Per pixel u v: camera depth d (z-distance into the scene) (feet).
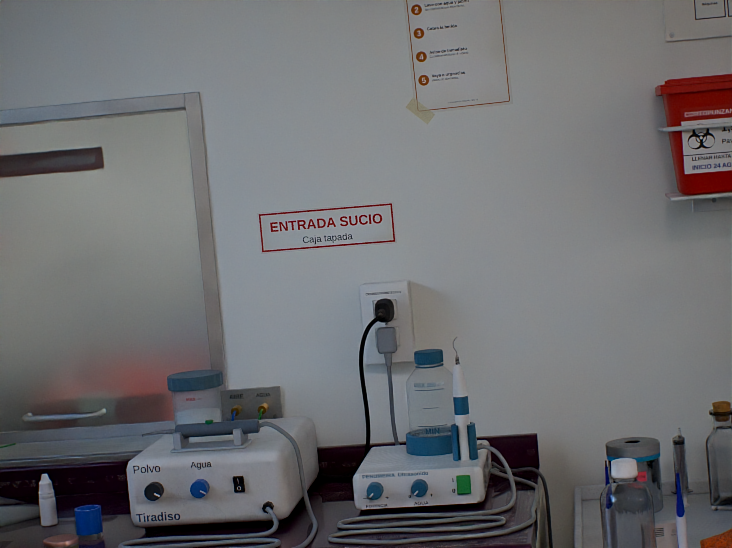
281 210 7.713
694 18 7.373
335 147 7.653
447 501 6.847
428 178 7.611
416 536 6.429
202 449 6.877
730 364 7.514
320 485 7.552
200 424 6.934
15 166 8.291
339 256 7.698
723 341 7.509
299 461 6.906
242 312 7.782
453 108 7.564
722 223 7.460
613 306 7.557
